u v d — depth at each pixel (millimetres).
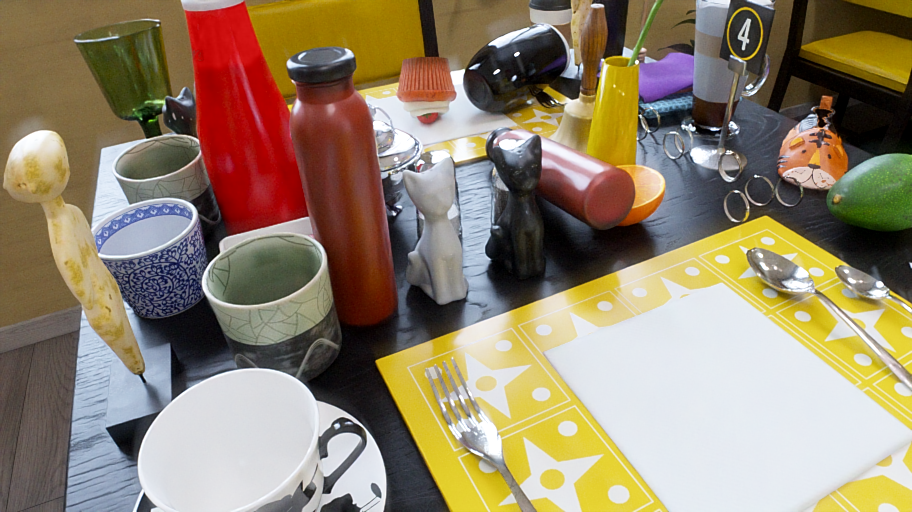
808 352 389
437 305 458
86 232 326
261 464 333
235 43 437
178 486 291
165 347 405
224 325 362
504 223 468
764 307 429
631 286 456
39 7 1172
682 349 398
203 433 310
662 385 374
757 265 460
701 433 343
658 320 422
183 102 548
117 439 358
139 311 455
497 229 472
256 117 462
